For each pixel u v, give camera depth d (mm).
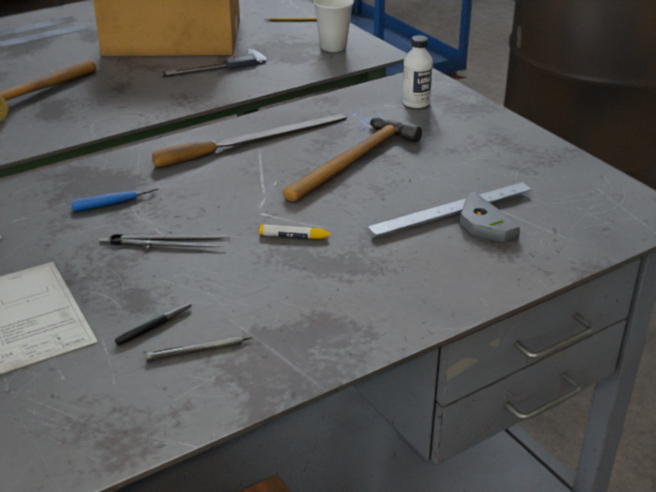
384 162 1680
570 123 2788
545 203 1562
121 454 1091
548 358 1531
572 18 2627
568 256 1432
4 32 2215
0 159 1691
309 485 1933
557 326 1498
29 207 1552
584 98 2728
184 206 1554
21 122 1816
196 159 1689
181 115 1839
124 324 1294
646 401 2426
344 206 1554
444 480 1944
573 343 1559
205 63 2055
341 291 1358
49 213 1536
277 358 1235
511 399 1529
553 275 1391
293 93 2035
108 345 1256
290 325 1292
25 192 1592
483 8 4892
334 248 1450
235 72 2014
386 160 1686
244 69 2027
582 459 1857
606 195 1584
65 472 1068
